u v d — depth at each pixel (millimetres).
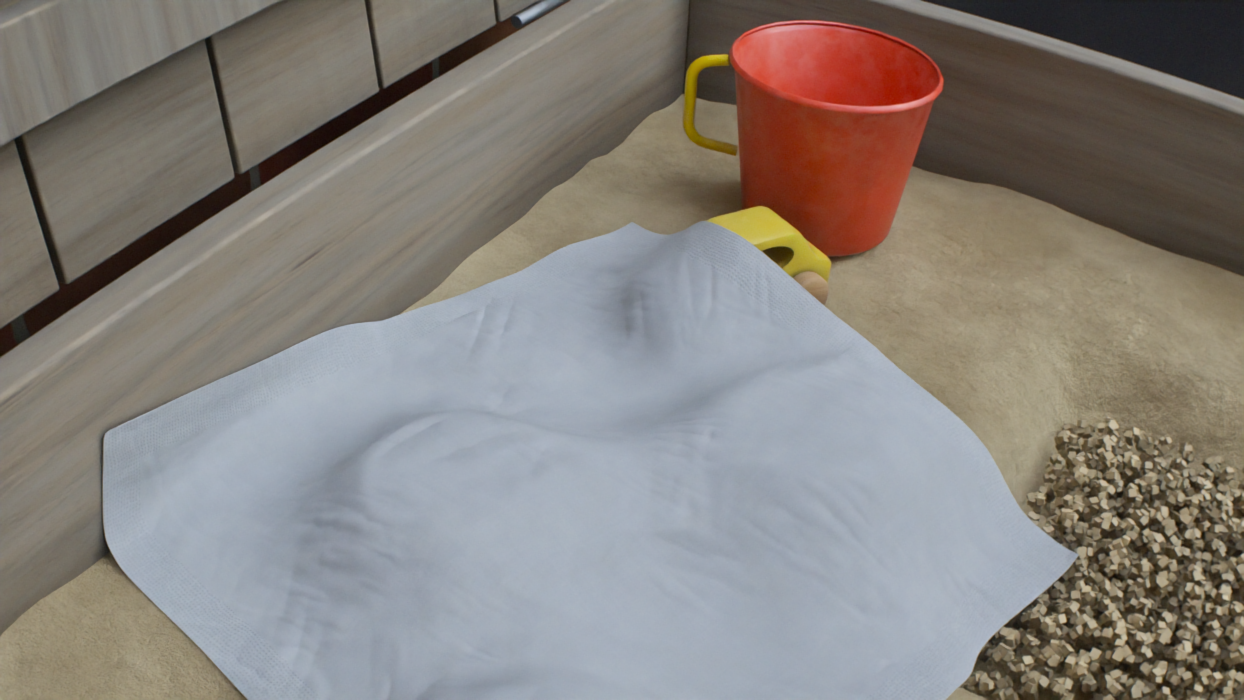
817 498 618
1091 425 769
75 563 633
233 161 678
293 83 692
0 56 506
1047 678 630
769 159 811
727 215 767
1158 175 840
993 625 644
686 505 630
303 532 635
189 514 668
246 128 673
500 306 808
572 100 892
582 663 568
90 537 636
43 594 620
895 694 566
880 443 638
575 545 611
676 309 746
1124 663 638
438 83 780
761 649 595
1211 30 1115
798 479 622
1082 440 793
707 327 741
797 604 607
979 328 786
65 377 581
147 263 629
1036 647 635
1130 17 1163
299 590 614
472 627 582
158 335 626
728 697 572
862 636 595
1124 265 847
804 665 586
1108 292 816
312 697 574
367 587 597
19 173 560
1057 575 666
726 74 1010
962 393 741
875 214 823
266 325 697
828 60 869
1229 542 707
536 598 594
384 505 612
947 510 660
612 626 596
